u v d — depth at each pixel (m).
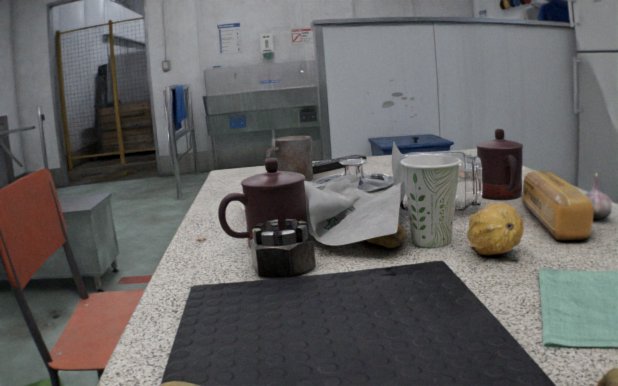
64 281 2.569
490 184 0.831
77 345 0.993
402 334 0.424
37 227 1.040
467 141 2.755
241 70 5.276
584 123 2.628
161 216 3.831
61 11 6.543
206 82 5.276
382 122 2.695
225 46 5.283
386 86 2.651
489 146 0.820
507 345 0.381
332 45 2.579
